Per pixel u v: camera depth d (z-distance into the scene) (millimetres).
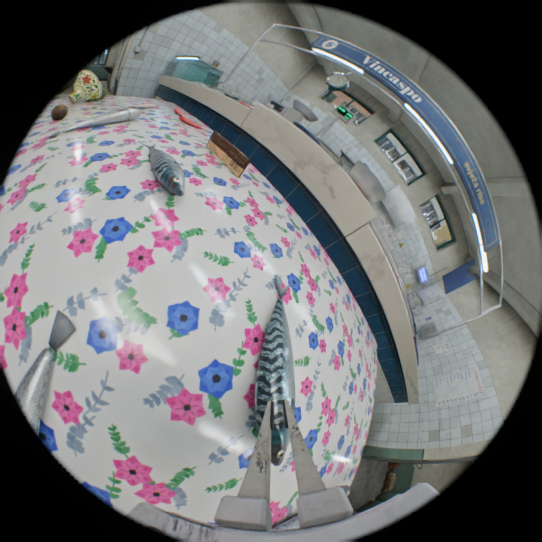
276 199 396
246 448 84
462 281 561
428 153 1056
